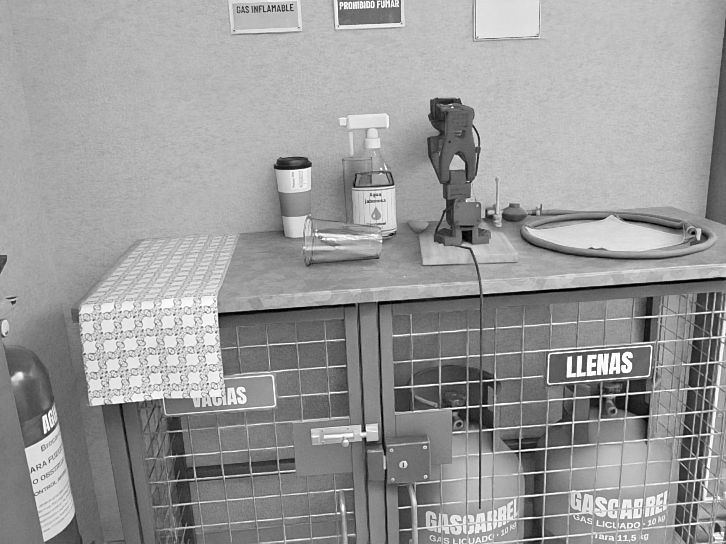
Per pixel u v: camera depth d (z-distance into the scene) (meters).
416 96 1.503
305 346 1.646
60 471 1.047
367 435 1.200
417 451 1.207
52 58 1.417
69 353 1.594
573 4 1.477
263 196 1.536
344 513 1.204
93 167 1.486
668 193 1.616
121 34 1.416
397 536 1.284
